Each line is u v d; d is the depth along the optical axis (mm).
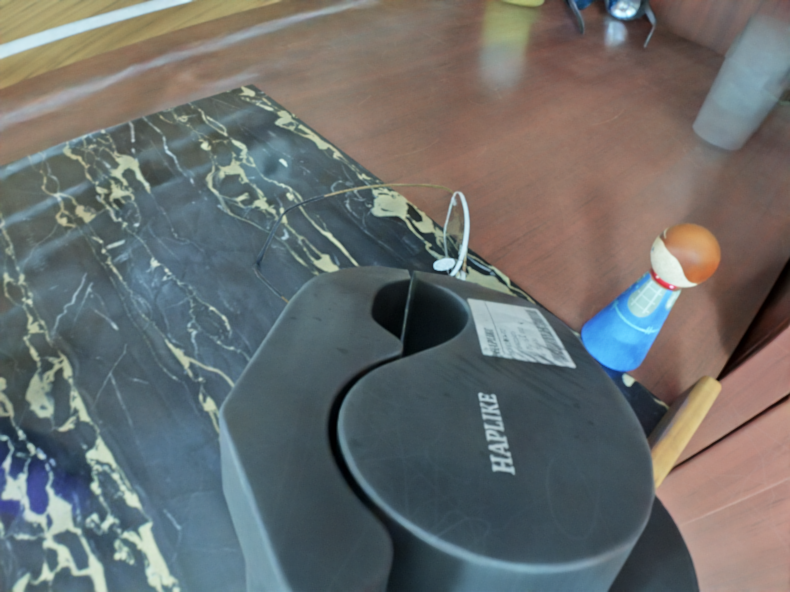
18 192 307
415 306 131
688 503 337
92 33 447
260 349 71
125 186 320
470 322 92
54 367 224
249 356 240
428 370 72
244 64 466
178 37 503
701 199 383
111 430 207
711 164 426
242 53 484
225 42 501
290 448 51
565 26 649
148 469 197
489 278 292
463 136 407
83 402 214
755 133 489
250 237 297
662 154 426
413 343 134
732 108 528
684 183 397
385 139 391
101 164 334
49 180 318
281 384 63
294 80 450
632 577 55
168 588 169
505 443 57
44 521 178
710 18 654
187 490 194
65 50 435
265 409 57
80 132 365
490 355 80
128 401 217
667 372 260
